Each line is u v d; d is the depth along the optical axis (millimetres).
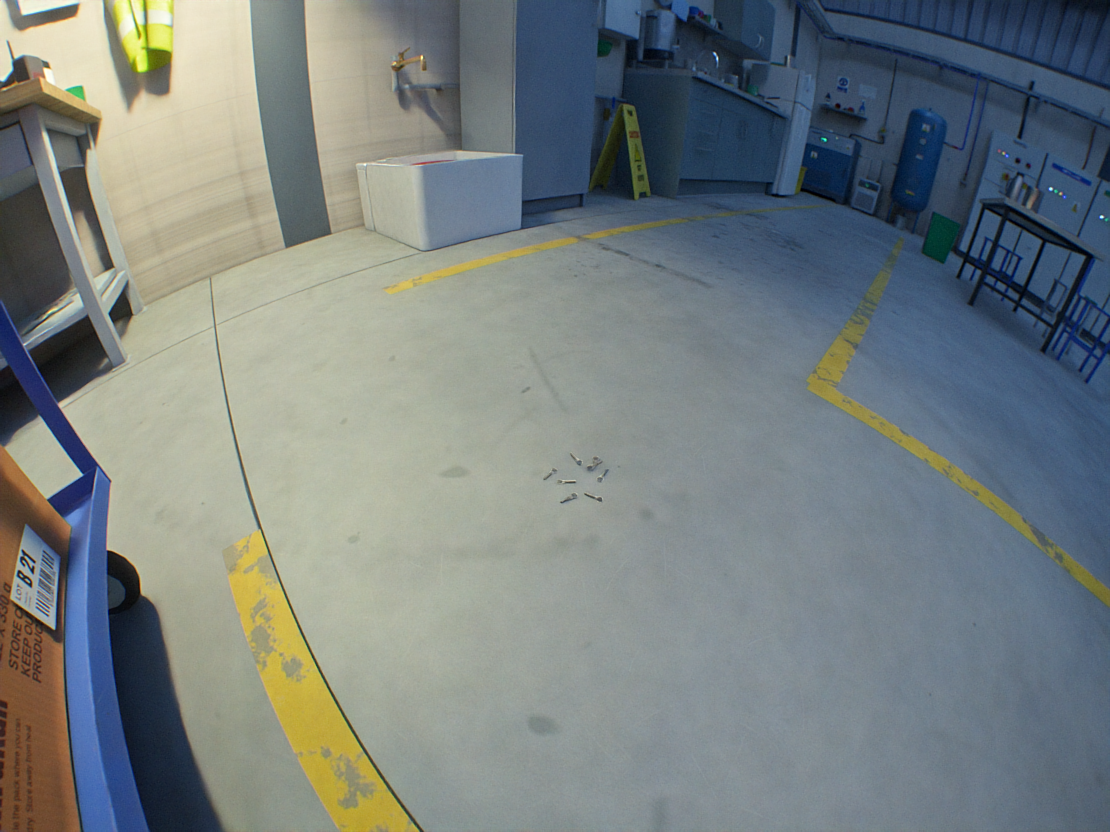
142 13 533
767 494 572
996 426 730
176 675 311
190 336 940
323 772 277
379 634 402
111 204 877
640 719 343
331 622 405
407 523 520
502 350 856
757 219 2299
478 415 693
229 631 372
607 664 390
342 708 333
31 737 92
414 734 323
